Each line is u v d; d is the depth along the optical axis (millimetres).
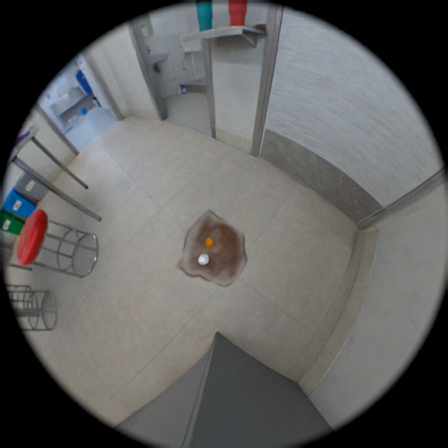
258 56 365
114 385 365
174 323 556
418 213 305
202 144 1054
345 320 470
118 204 838
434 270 156
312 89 372
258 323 553
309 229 731
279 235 722
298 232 726
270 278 636
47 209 901
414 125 157
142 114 1438
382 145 321
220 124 915
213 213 782
